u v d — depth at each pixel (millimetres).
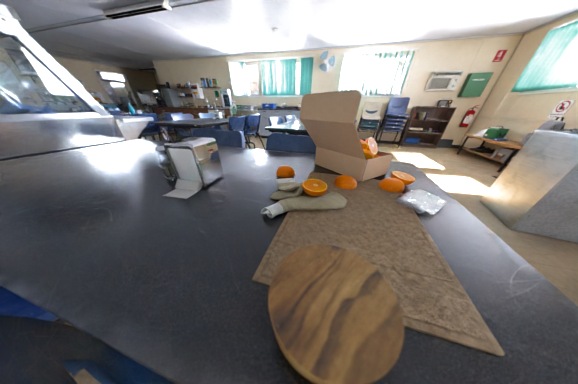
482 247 308
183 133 2967
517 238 1327
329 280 173
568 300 224
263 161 764
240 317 202
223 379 156
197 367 163
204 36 3449
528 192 1356
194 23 2902
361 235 327
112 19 2622
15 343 218
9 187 502
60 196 457
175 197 459
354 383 113
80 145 962
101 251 289
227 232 336
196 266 264
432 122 4150
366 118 4047
